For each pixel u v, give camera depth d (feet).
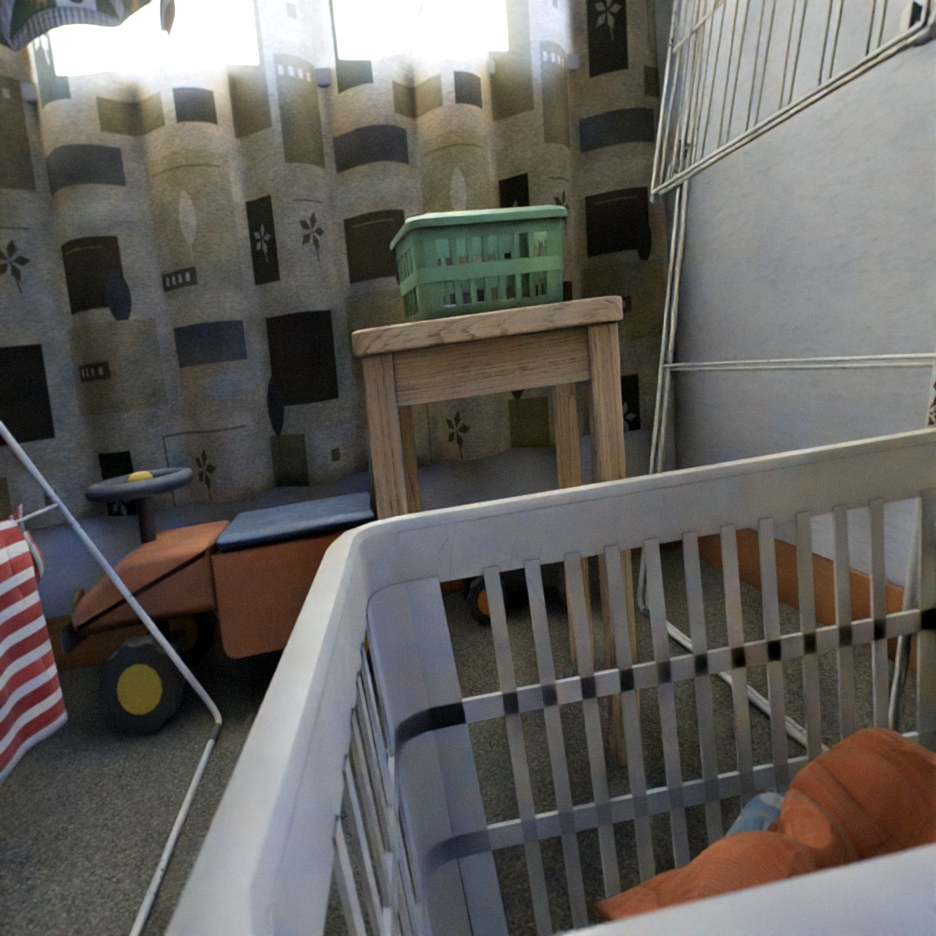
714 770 1.724
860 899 0.412
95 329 3.949
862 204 3.014
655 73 4.591
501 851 2.220
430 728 1.635
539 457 4.851
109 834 2.585
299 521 3.547
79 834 2.610
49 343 4.044
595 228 4.655
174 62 3.862
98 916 2.172
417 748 1.619
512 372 2.399
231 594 3.488
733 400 4.210
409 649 1.623
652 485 1.697
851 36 2.981
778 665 1.741
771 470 1.734
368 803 1.022
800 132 3.366
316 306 4.203
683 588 4.275
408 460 3.247
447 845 1.640
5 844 2.608
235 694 3.643
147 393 4.093
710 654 1.719
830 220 3.220
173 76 3.871
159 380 4.150
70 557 4.276
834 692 2.877
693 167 3.274
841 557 1.758
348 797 0.885
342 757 0.898
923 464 1.786
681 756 2.588
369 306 4.334
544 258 2.621
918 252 2.746
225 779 2.852
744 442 4.136
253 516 3.831
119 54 3.954
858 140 3.000
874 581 1.770
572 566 1.674
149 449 4.104
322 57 4.226
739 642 1.728
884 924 0.393
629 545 1.695
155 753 3.140
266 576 3.516
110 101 3.917
